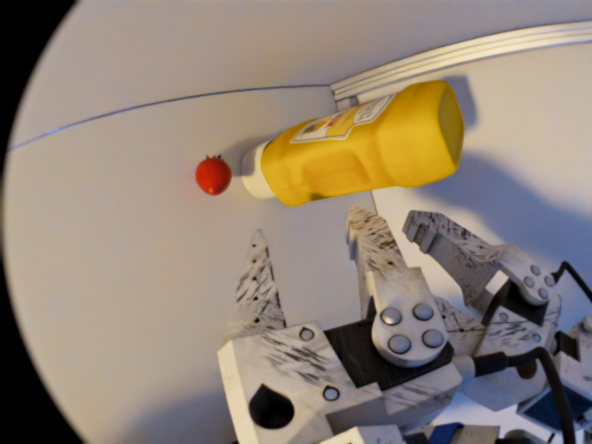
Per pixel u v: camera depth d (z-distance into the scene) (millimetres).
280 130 262
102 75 92
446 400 80
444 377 84
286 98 271
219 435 166
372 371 85
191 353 168
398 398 79
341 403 72
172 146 177
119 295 136
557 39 201
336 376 79
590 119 227
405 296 98
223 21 103
